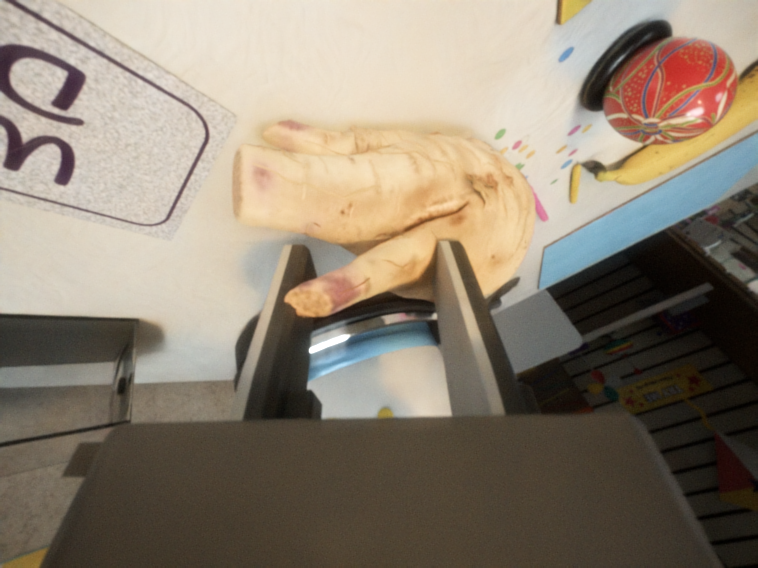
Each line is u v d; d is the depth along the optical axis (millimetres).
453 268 86
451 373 85
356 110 130
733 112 203
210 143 118
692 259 1279
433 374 246
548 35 132
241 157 85
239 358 260
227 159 129
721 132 212
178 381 330
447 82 134
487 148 128
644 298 1709
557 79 154
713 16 154
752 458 1311
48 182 110
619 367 1685
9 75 83
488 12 115
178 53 94
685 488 1432
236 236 170
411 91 132
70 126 98
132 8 82
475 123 160
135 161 114
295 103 119
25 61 82
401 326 239
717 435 1378
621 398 1641
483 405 61
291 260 90
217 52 97
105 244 144
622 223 382
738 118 204
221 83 104
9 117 91
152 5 83
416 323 247
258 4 90
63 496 234
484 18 116
